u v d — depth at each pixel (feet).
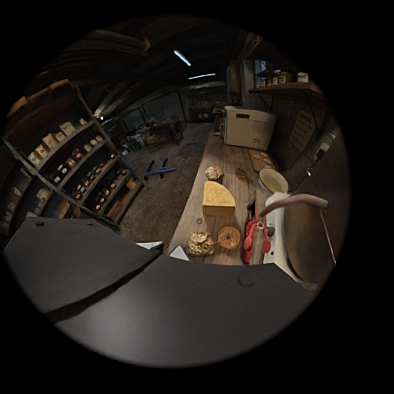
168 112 14.412
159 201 4.898
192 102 11.003
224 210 0.968
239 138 1.692
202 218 1.203
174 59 2.456
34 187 1.187
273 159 1.307
